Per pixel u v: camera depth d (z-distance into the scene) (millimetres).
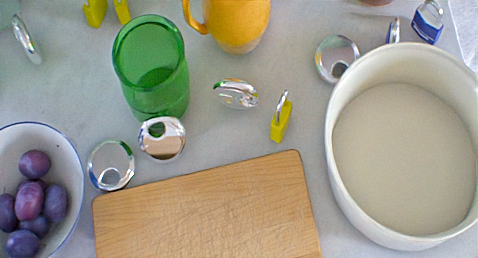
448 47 977
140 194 889
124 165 904
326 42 961
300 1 1010
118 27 1002
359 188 899
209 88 962
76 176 882
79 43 993
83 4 967
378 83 946
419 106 939
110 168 903
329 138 852
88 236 889
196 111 950
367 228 844
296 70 969
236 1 860
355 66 881
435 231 876
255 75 968
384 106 941
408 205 889
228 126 941
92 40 995
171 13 1008
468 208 884
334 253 873
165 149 902
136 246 864
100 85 968
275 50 982
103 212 881
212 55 981
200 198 885
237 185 890
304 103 950
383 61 900
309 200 881
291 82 963
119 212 881
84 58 984
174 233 869
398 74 933
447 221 880
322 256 857
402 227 879
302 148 926
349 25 994
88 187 913
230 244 862
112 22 1005
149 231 871
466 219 813
